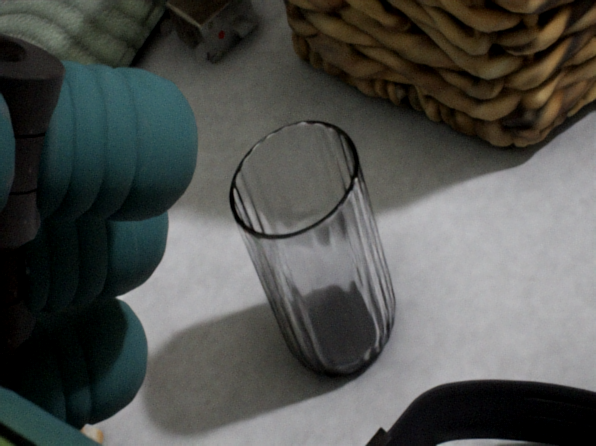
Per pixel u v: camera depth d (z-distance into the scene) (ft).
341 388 1.708
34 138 0.265
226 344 1.844
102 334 0.396
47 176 0.271
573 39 1.767
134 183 0.291
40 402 0.379
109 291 0.363
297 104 2.179
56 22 2.539
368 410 1.664
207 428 1.742
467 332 1.698
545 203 1.809
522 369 1.620
